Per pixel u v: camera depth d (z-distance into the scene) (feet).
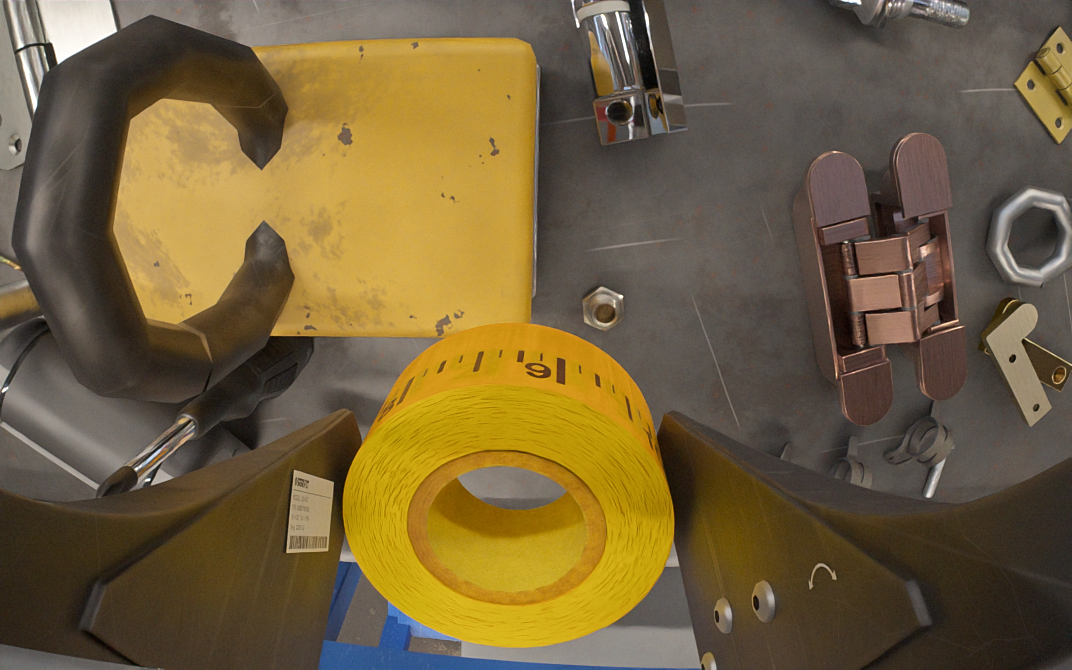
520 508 1.017
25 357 0.586
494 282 0.628
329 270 0.617
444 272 0.623
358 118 0.575
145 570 0.183
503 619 0.441
